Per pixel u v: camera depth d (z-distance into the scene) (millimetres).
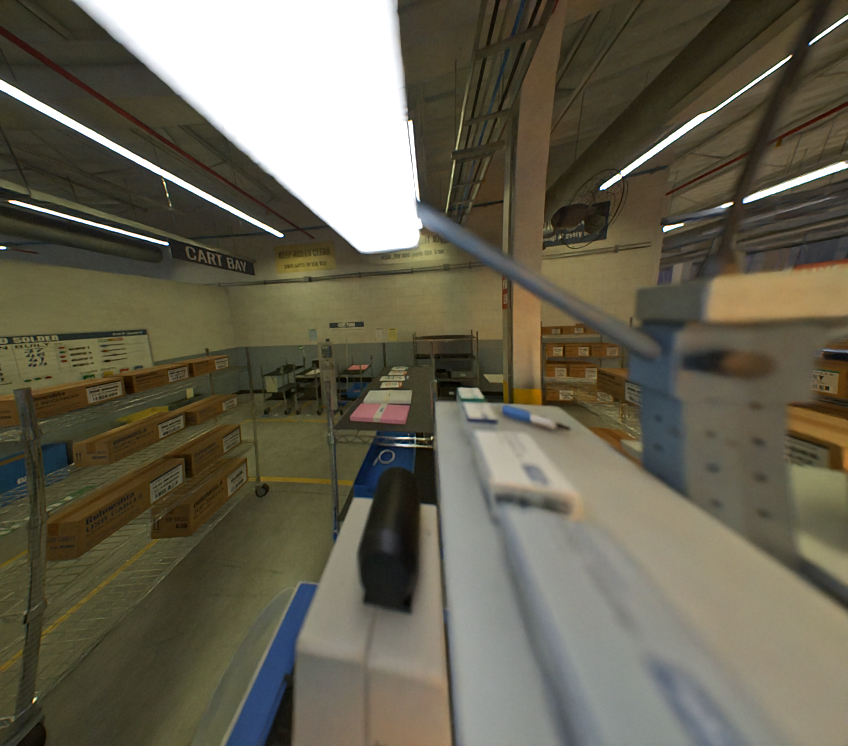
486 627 190
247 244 4315
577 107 2714
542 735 158
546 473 266
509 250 1392
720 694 143
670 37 2274
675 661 149
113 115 1878
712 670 149
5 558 1905
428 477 958
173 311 3635
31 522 1018
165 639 1284
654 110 1611
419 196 2683
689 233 5194
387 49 119
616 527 263
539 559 184
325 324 4211
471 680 171
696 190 5292
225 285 4499
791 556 312
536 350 1413
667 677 144
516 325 1418
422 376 1317
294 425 3151
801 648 204
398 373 1364
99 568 1673
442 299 3763
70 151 3293
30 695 1094
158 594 1458
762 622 212
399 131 162
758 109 3267
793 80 271
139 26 109
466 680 170
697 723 135
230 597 1370
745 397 284
